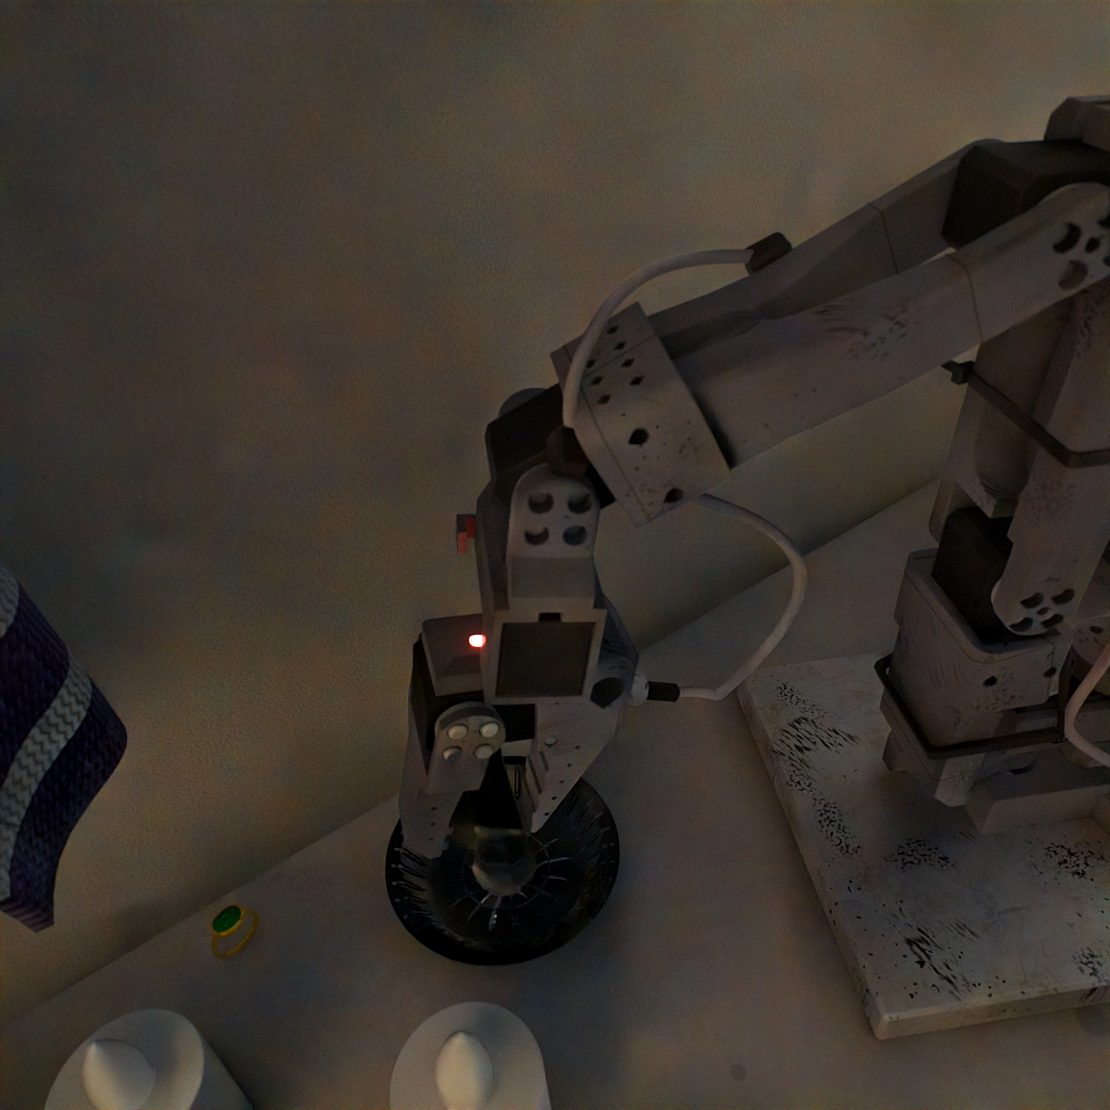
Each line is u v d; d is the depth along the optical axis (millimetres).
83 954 360
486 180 300
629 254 353
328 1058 316
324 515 326
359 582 352
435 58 271
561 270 337
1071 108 220
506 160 301
